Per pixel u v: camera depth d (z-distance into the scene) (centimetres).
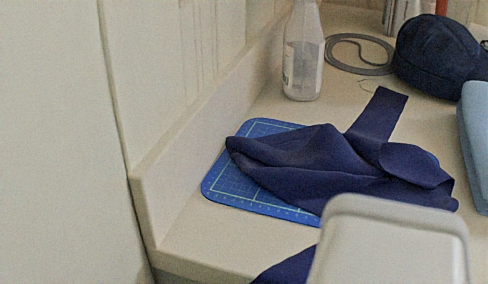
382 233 18.6
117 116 31.0
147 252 39.5
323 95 64.1
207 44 44.8
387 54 78.4
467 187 45.7
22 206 21.9
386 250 17.7
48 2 20.9
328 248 18.2
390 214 19.3
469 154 48.8
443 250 17.4
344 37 85.2
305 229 41.0
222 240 39.8
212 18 44.6
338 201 20.5
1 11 17.6
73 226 27.3
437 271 16.5
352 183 44.1
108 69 28.7
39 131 22.6
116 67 29.3
